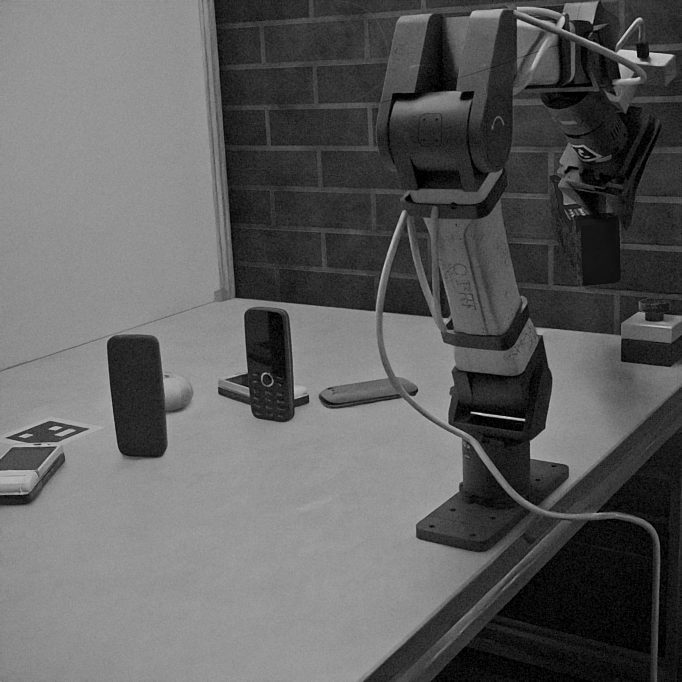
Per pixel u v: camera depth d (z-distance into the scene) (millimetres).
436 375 1448
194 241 1905
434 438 1212
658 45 1622
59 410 1379
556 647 1720
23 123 1568
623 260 1728
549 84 1012
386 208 1946
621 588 1865
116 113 1719
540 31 955
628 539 1837
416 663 857
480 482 995
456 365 991
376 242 1974
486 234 891
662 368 1429
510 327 947
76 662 791
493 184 874
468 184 847
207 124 1904
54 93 1611
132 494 1096
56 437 1277
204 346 1655
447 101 836
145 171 1786
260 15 1998
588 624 1917
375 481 1099
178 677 765
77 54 1641
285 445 1214
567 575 1917
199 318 1838
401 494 1063
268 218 2096
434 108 837
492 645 1787
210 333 1733
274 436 1244
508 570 971
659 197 1674
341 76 1934
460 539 938
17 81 1552
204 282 1938
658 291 1709
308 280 2078
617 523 1841
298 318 1804
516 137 1779
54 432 1295
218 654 792
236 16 2027
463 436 986
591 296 1772
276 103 2023
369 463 1148
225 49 2059
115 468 1170
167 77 1809
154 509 1056
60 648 811
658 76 1152
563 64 987
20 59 1553
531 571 1018
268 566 926
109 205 1726
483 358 967
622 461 1214
